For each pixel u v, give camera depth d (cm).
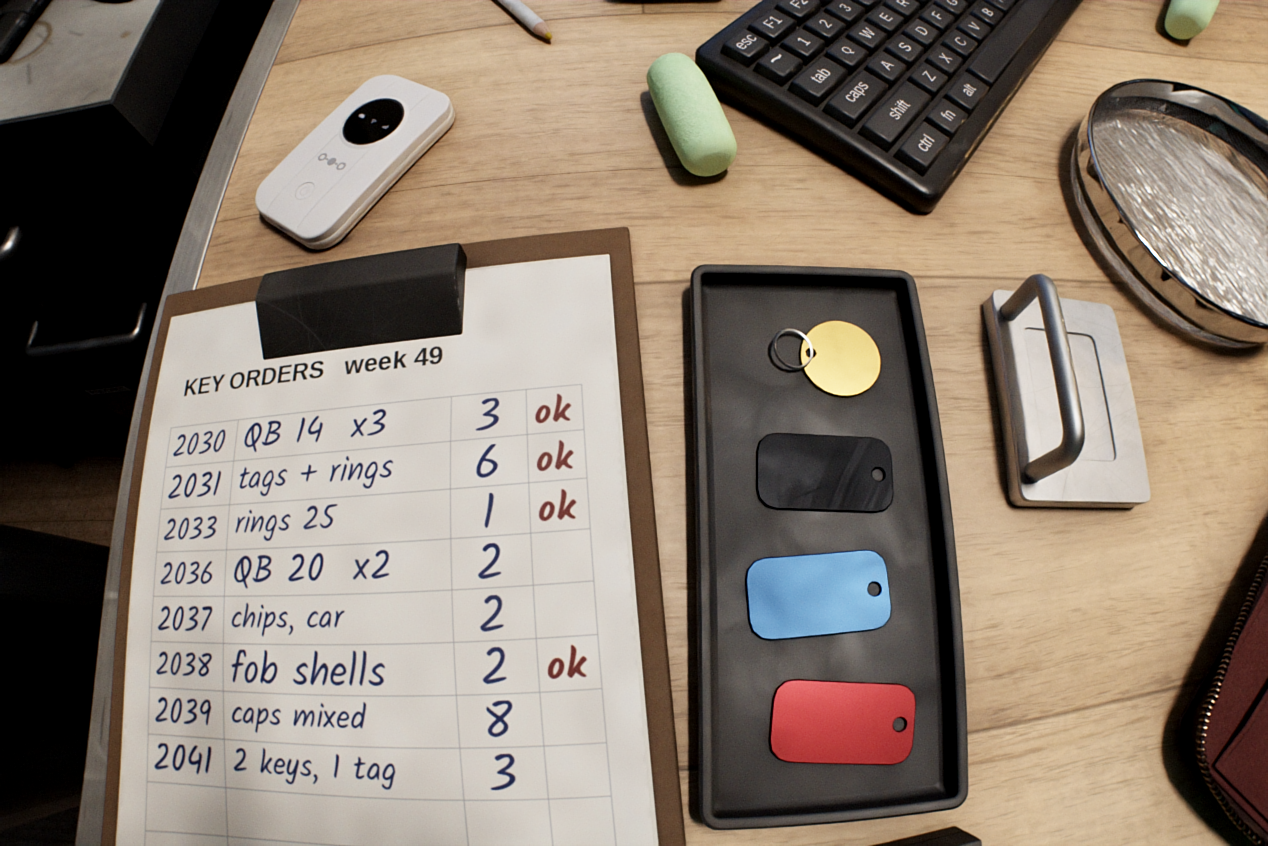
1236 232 26.9
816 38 27.3
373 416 23.2
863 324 24.4
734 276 24.3
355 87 29.9
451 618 20.9
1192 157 28.4
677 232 26.2
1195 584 21.1
